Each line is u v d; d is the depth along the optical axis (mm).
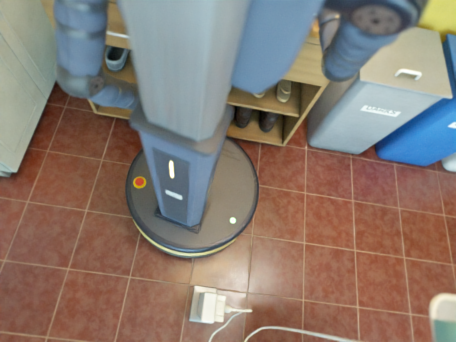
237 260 1356
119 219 1350
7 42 1100
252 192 1207
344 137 1500
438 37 1240
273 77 470
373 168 1640
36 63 1295
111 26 932
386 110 1253
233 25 308
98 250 1290
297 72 1021
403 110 1240
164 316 1232
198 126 474
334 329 1306
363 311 1351
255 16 388
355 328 1319
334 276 1391
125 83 762
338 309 1339
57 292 1209
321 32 739
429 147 1490
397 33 426
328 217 1496
